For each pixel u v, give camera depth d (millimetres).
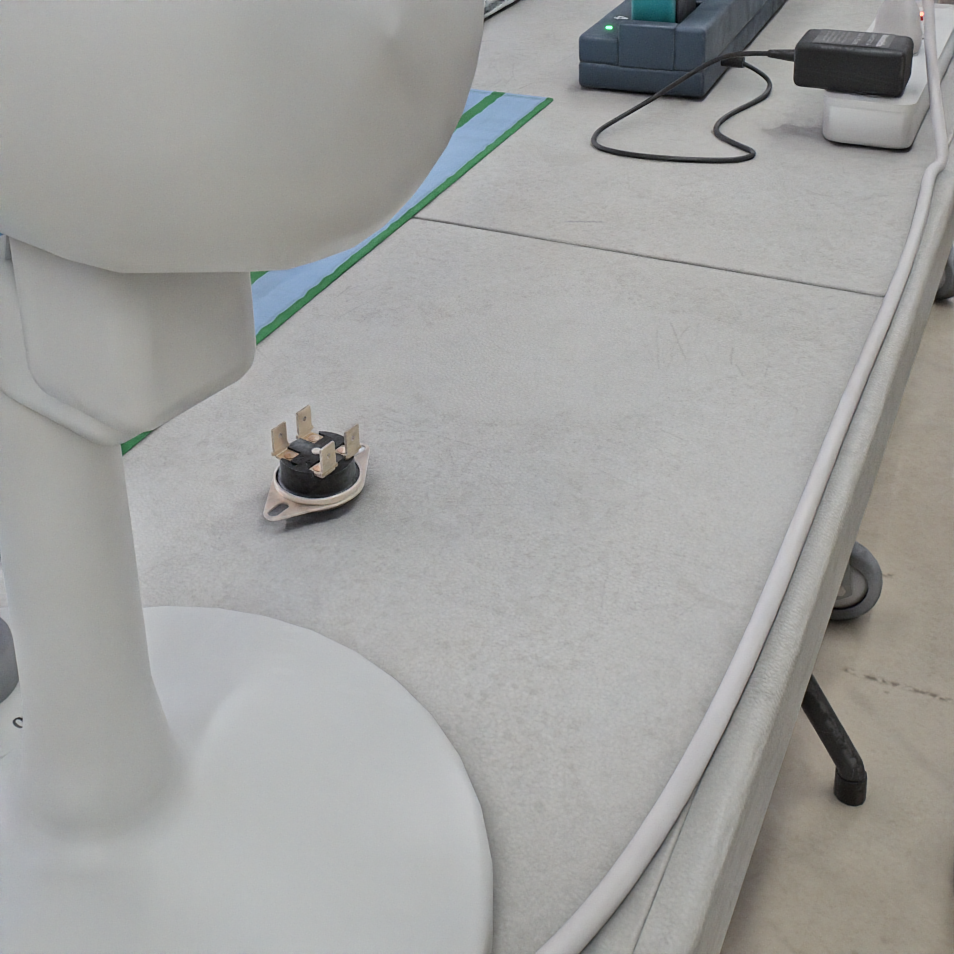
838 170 842
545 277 728
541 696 439
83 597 329
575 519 526
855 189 812
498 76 1070
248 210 211
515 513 532
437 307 703
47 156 214
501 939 358
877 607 1538
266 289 734
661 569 495
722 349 643
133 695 345
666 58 982
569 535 517
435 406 611
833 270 713
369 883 350
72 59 203
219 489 561
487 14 1233
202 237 215
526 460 566
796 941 1156
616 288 710
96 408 275
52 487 318
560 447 574
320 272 750
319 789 374
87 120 206
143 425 273
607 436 579
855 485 547
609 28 1022
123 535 335
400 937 338
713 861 380
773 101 971
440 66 234
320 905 342
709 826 390
